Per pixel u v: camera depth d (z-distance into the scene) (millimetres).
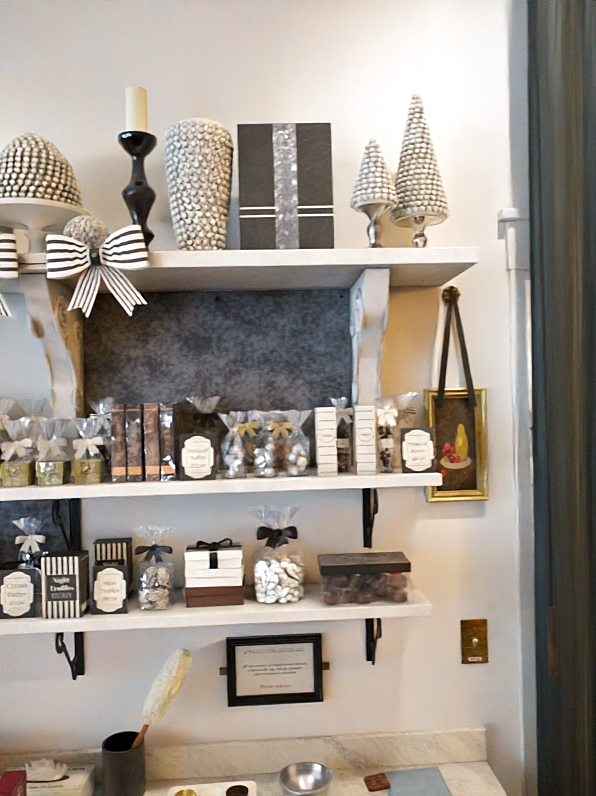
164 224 1666
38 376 1648
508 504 1715
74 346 1583
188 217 1445
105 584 1479
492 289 1714
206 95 1673
